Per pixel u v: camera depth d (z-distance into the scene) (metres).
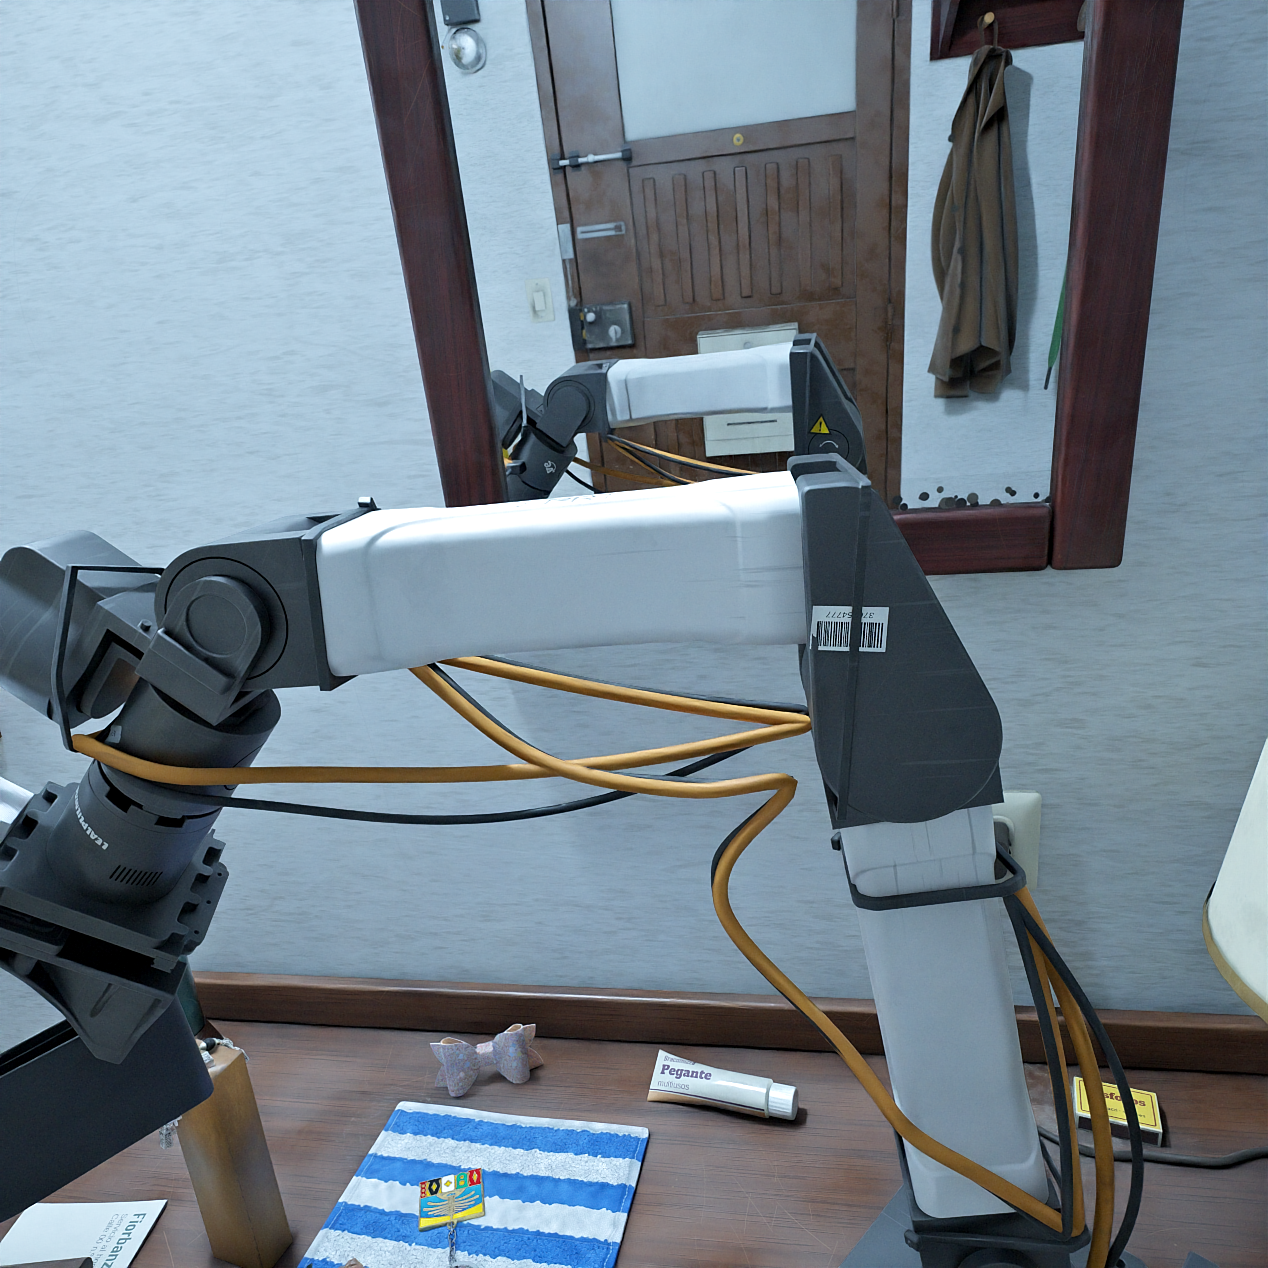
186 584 0.331
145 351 0.674
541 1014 0.770
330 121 0.602
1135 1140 0.356
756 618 0.313
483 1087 0.730
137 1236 0.622
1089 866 0.675
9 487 0.730
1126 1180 0.602
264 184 0.622
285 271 0.638
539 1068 0.745
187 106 0.615
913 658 0.297
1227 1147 0.620
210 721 0.340
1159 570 0.602
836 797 0.329
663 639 0.329
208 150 0.621
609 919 0.762
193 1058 0.474
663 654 0.680
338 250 0.628
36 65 0.623
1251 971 0.470
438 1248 0.593
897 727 0.305
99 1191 0.664
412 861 0.777
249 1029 0.821
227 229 0.636
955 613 0.634
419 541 0.325
